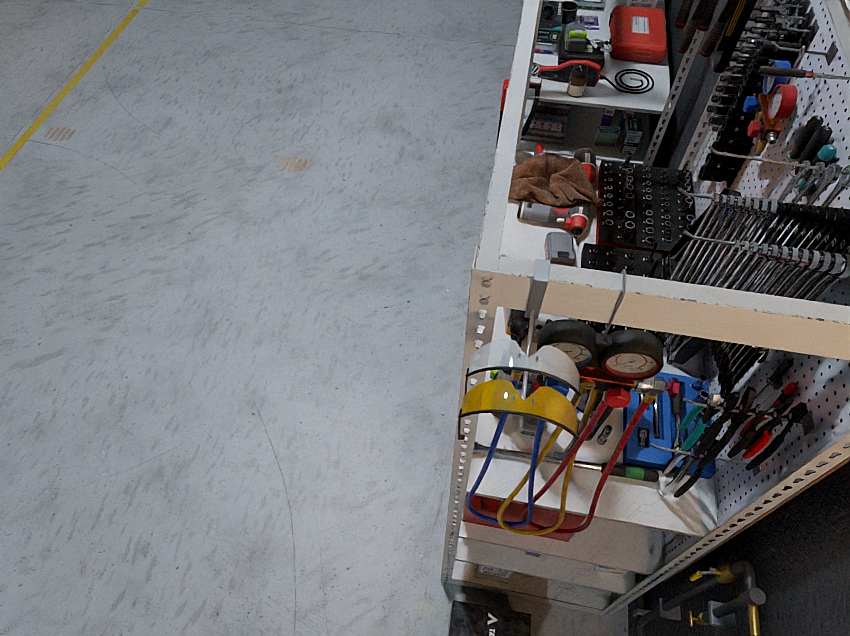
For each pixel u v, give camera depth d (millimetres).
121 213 3351
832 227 959
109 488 2460
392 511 2396
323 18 4488
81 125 3795
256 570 2274
